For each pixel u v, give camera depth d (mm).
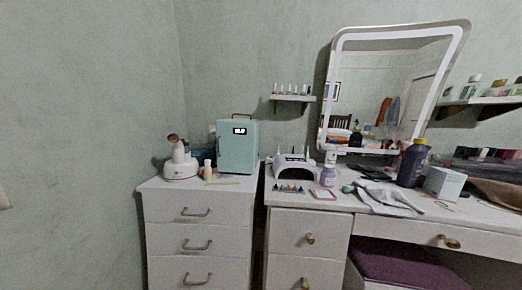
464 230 528
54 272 443
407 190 675
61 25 423
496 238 530
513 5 803
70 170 436
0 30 355
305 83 878
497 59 847
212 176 683
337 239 556
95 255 519
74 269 478
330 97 831
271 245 571
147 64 646
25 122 372
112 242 560
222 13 812
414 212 508
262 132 952
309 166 673
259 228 1123
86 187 470
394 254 709
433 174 656
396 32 761
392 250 728
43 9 402
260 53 848
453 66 852
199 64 869
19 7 376
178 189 569
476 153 787
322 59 848
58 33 417
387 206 535
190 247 588
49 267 433
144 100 634
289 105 909
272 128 945
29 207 388
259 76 875
